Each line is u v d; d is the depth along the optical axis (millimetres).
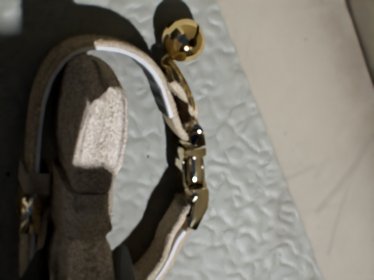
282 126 317
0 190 289
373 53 313
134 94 295
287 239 329
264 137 315
